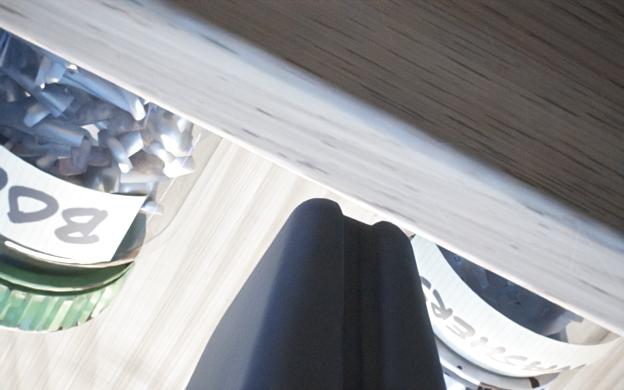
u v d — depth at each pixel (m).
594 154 0.286
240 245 0.515
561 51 0.307
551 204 0.269
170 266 0.525
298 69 0.261
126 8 0.256
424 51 0.283
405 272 0.076
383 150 0.266
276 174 0.494
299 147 0.268
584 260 0.274
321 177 0.272
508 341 0.348
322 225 0.076
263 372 0.068
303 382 0.068
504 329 0.347
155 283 0.531
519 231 0.272
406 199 0.272
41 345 0.558
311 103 0.262
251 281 0.080
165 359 0.553
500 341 0.349
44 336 0.555
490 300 0.362
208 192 0.503
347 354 0.071
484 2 0.306
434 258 0.352
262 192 0.499
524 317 0.362
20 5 0.259
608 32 0.322
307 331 0.070
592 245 0.271
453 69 0.283
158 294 0.534
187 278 0.527
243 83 0.262
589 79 0.304
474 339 0.352
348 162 0.269
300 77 0.261
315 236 0.075
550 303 0.357
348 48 0.272
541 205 0.268
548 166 0.276
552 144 0.281
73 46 0.263
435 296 0.353
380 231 0.078
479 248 0.276
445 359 0.363
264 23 0.265
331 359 0.070
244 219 0.507
